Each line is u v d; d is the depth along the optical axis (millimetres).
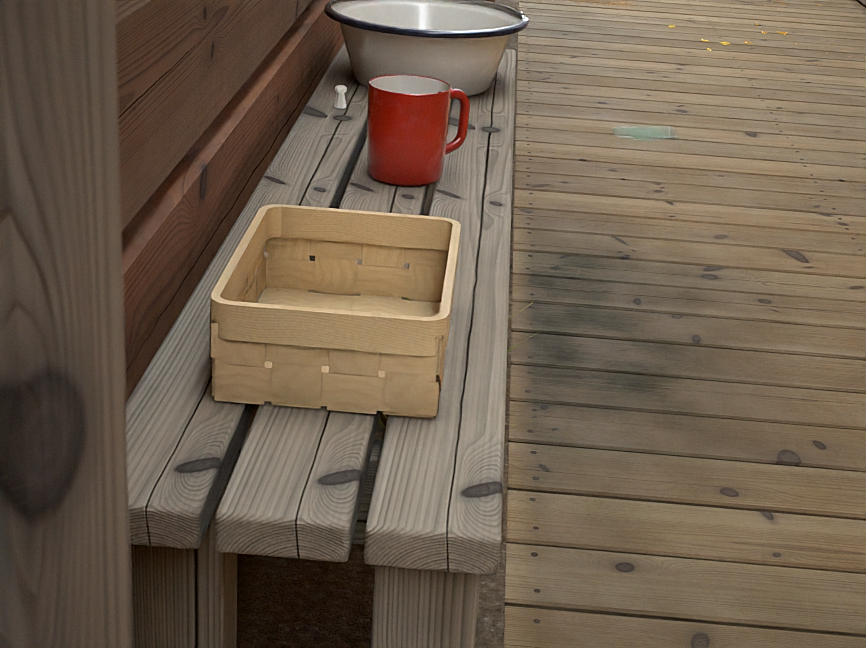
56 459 212
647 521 1596
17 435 195
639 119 3329
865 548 1572
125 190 897
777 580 1497
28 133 187
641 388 1927
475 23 1769
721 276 2363
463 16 1778
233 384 872
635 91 3599
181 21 1015
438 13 1787
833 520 1625
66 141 204
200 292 1045
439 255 1037
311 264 1046
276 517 757
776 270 2412
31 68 186
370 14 1760
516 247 2431
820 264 2451
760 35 4443
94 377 229
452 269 928
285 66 1528
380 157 1313
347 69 1763
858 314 2238
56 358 208
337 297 1046
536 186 2771
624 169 2925
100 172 223
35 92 188
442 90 1338
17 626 206
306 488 787
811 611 1447
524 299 2205
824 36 4499
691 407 1882
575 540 1548
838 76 3944
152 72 942
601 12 4641
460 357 966
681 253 2458
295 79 1612
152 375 909
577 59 3918
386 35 1598
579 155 3003
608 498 1650
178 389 892
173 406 870
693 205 2724
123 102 875
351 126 1511
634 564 1508
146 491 772
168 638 885
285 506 767
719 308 2223
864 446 1806
